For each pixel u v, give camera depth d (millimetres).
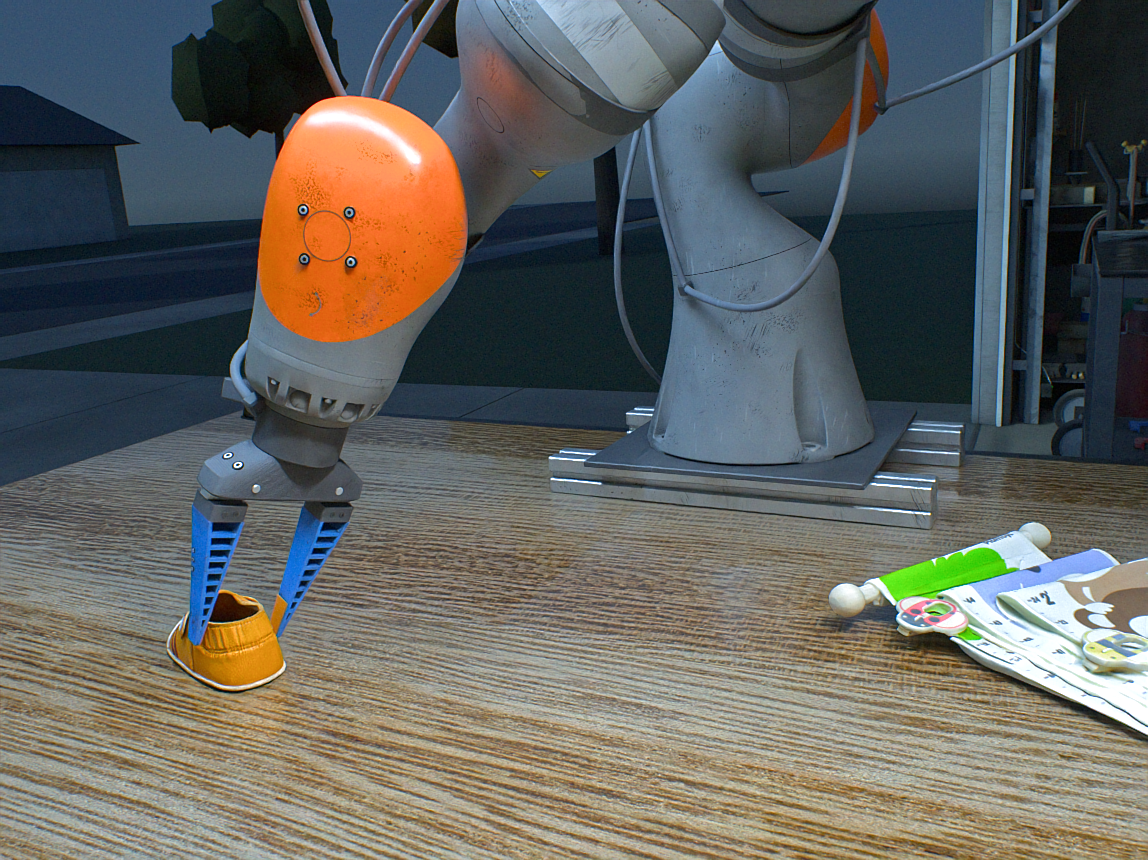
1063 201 4046
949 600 711
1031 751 568
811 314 977
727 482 986
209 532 660
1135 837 493
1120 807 515
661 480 1020
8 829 560
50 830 556
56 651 780
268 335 635
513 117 613
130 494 1184
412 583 865
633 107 601
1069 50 5151
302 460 670
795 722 613
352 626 788
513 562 897
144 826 554
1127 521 895
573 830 526
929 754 571
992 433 4114
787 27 737
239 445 675
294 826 545
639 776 569
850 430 995
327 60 651
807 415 991
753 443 972
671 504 1022
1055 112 4604
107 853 533
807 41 750
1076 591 726
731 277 968
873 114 961
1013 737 582
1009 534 808
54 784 600
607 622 765
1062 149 5275
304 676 713
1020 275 4511
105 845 540
